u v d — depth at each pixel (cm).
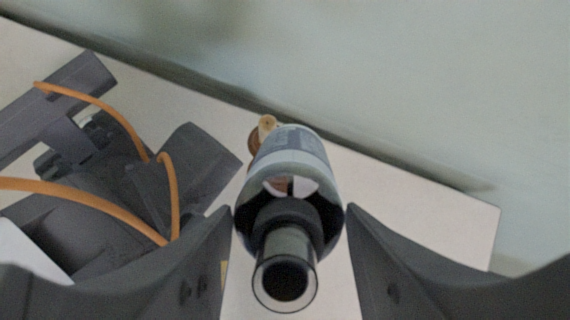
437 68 33.0
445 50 30.5
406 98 39.6
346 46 35.1
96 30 54.2
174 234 23.7
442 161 50.9
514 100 33.0
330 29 33.7
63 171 33.7
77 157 32.5
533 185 47.0
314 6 31.6
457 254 48.1
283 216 12.7
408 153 52.8
